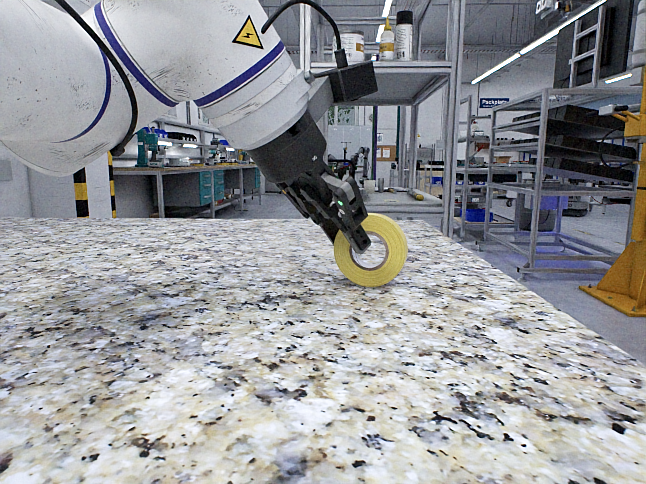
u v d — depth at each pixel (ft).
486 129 46.215
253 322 1.344
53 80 0.936
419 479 0.686
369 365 1.066
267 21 1.250
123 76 1.100
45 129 1.019
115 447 0.759
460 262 2.148
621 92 11.327
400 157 10.628
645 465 0.720
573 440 0.784
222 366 1.057
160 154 20.757
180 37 1.171
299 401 0.906
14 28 0.822
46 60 0.905
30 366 1.053
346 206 1.457
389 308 1.477
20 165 11.853
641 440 0.785
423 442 0.776
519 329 1.299
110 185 13.553
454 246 2.547
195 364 1.067
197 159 25.918
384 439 0.784
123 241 2.650
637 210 10.113
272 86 1.287
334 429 0.813
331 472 0.701
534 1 32.816
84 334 1.246
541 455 0.744
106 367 1.049
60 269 1.974
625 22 11.628
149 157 19.096
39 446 0.760
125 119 1.280
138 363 1.071
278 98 1.309
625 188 12.333
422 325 1.326
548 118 11.702
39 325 1.311
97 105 1.117
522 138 46.187
